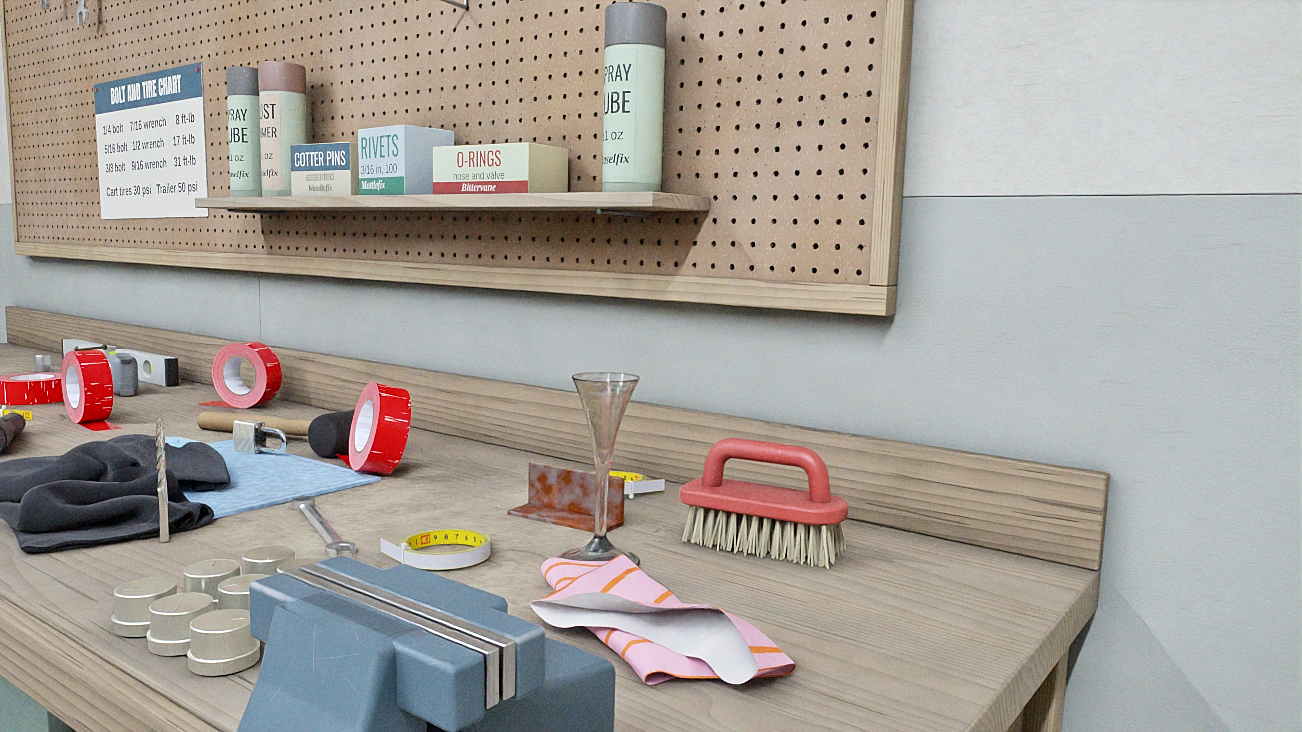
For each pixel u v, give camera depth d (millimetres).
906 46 921
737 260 1047
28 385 1518
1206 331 807
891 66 919
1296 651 789
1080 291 865
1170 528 838
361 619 399
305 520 950
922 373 961
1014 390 908
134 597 663
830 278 982
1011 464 895
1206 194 799
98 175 1944
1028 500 889
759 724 569
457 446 1305
